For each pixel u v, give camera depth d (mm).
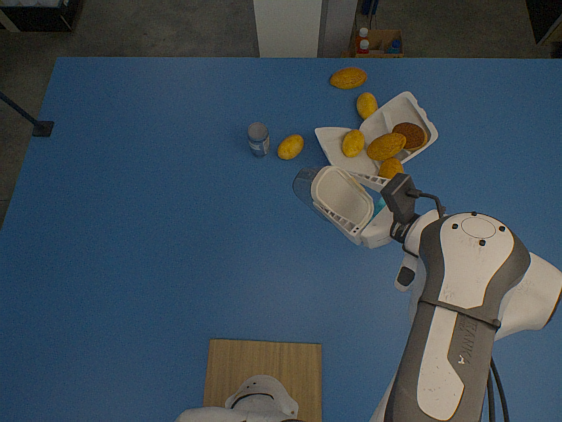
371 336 919
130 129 1170
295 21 1310
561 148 1080
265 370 892
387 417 254
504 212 1019
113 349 935
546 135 1098
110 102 1212
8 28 2452
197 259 1009
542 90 1155
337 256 995
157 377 907
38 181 1118
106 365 922
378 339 916
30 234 1057
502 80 1175
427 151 1096
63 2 2305
